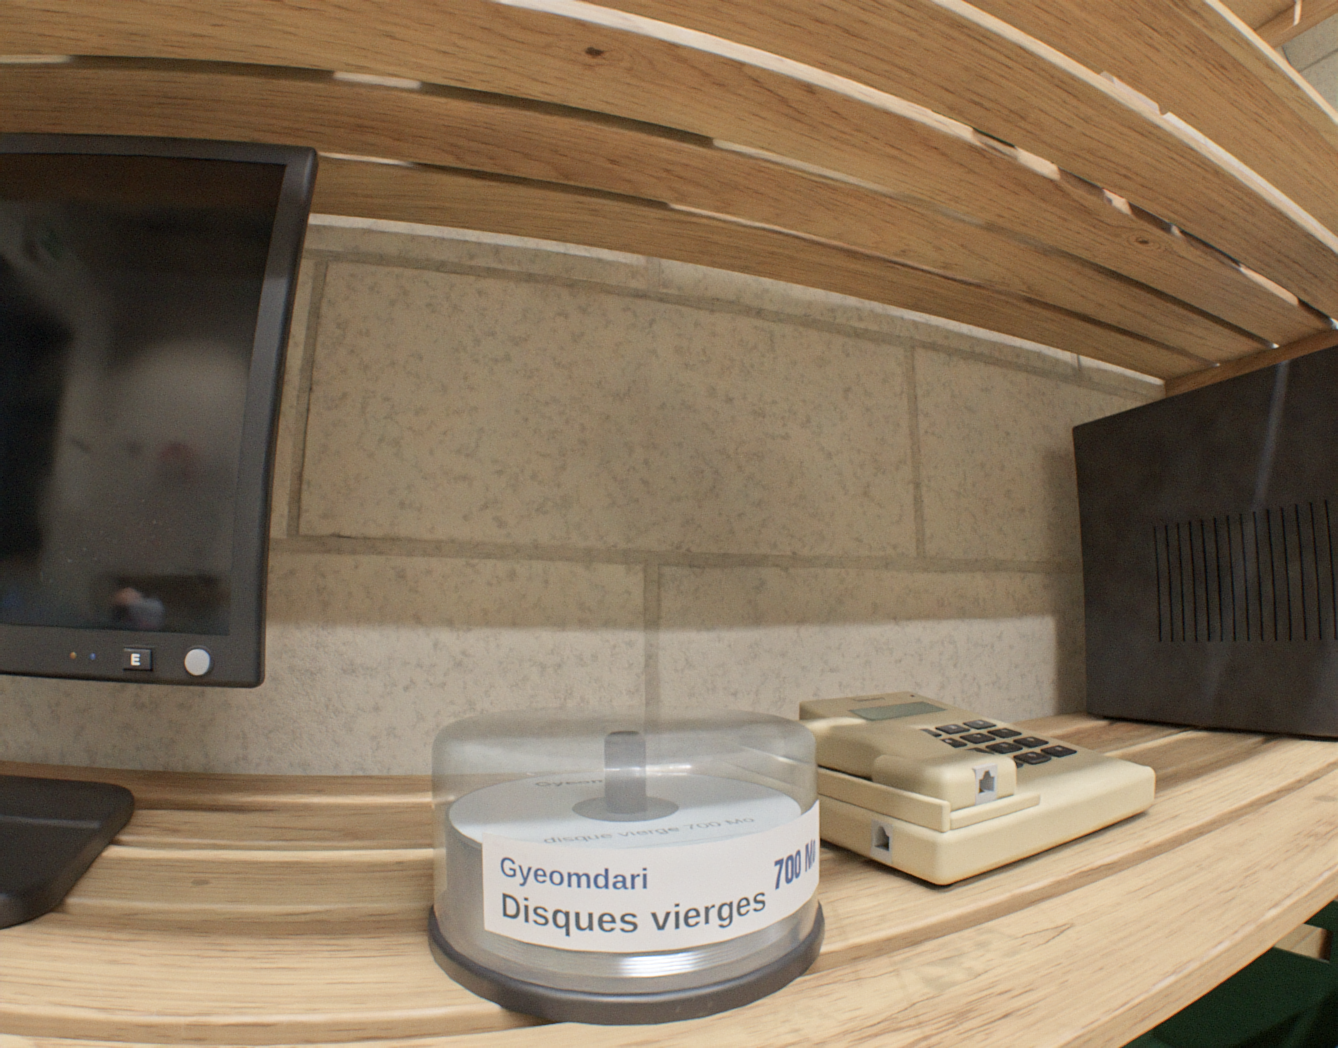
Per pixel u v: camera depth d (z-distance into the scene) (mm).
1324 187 376
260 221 276
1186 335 661
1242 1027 527
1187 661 521
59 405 237
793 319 617
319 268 476
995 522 671
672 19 308
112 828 253
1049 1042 140
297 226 282
